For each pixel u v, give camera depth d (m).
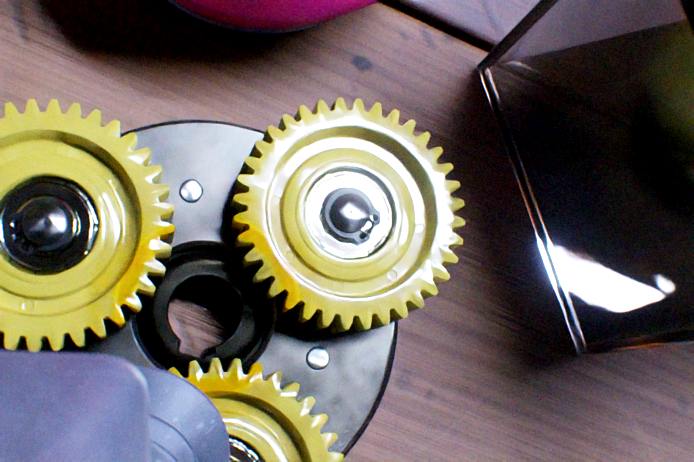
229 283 0.178
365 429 0.182
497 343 0.202
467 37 0.220
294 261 0.172
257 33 0.204
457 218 0.178
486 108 0.214
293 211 0.173
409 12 0.219
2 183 0.161
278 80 0.203
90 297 0.162
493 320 0.203
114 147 0.165
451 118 0.211
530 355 0.203
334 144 0.179
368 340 0.182
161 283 0.175
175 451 0.113
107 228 0.164
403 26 0.213
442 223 0.177
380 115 0.178
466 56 0.216
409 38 0.213
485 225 0.208
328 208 0.175
